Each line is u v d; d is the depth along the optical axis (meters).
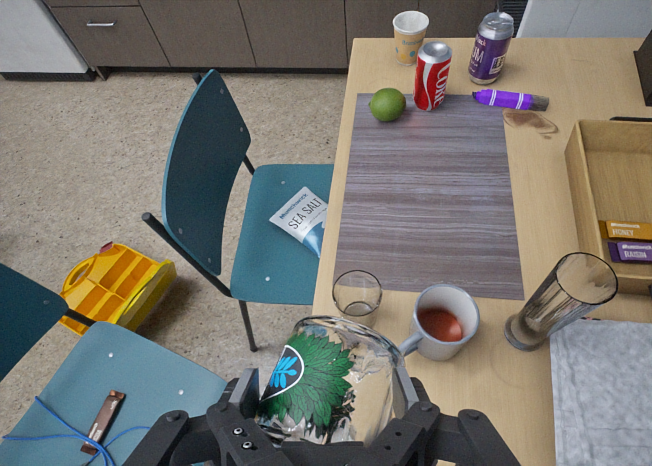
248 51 1.850
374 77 0.865
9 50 1.994
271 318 1.399
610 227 0.622
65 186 1.784
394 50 0.905
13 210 1.740
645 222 0.635
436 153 0.745
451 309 0.564
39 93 2.128
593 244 0.570
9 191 1.797
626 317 0.570
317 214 0.997
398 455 0.131
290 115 1.892
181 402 0.838
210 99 0.854
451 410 0.529
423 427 0.147
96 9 1.757
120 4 1.723
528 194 0.686
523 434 0.508
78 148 1.897
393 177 0.725
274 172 1.120
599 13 0.945
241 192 1.687
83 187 1.773
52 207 1.730
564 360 0.507
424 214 0.681
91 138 1.924
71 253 1.603
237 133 0.973
